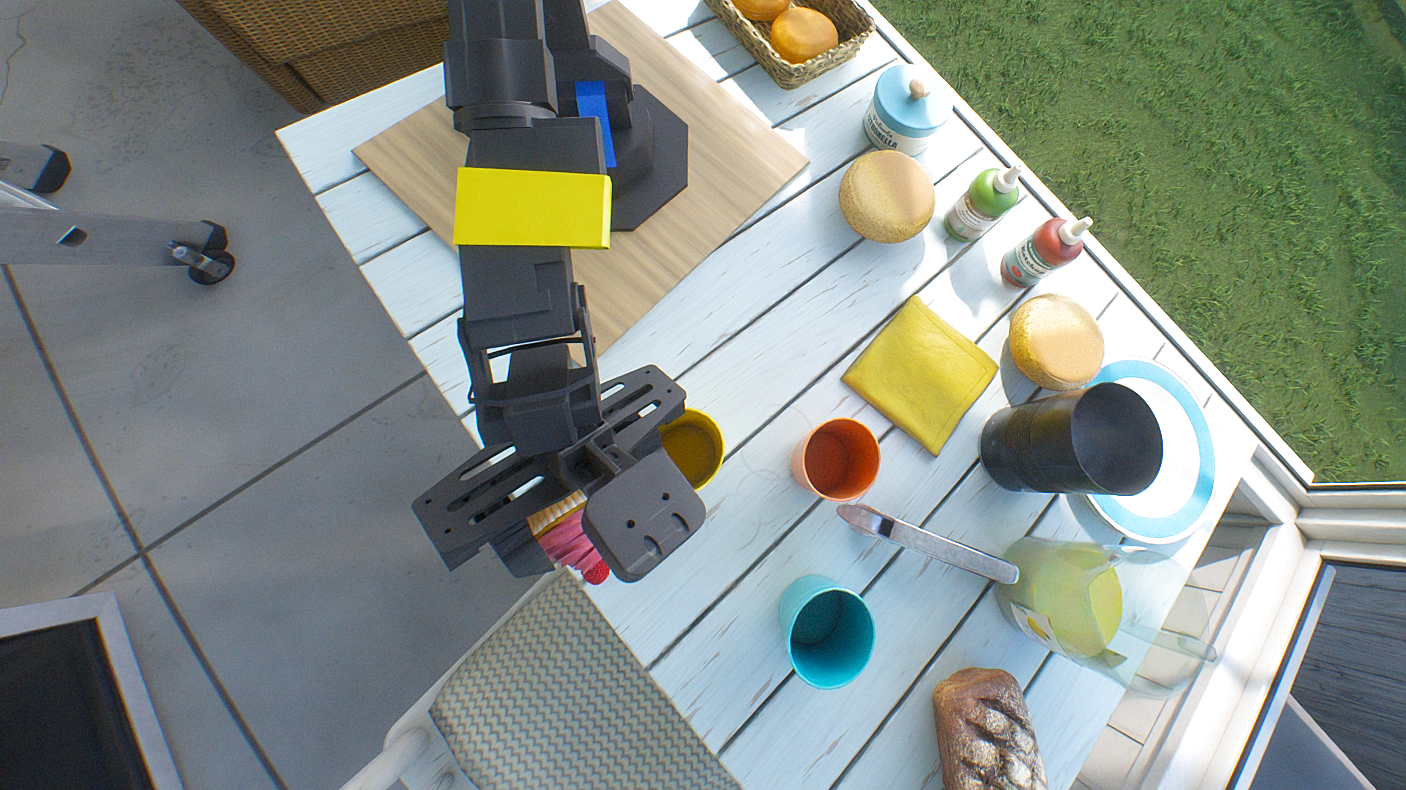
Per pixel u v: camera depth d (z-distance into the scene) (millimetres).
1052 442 521
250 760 799
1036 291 783
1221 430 780
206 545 894
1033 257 704
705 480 504
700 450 573
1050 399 575
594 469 292
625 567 252
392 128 603
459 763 561
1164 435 727
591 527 258
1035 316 683
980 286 759
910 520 608
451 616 970
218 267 1030
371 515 993
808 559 563
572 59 505
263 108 1220
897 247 746
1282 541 868
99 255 851
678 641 506
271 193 1157
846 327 679
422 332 541
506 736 583
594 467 293
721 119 736
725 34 806
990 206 680
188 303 1028
